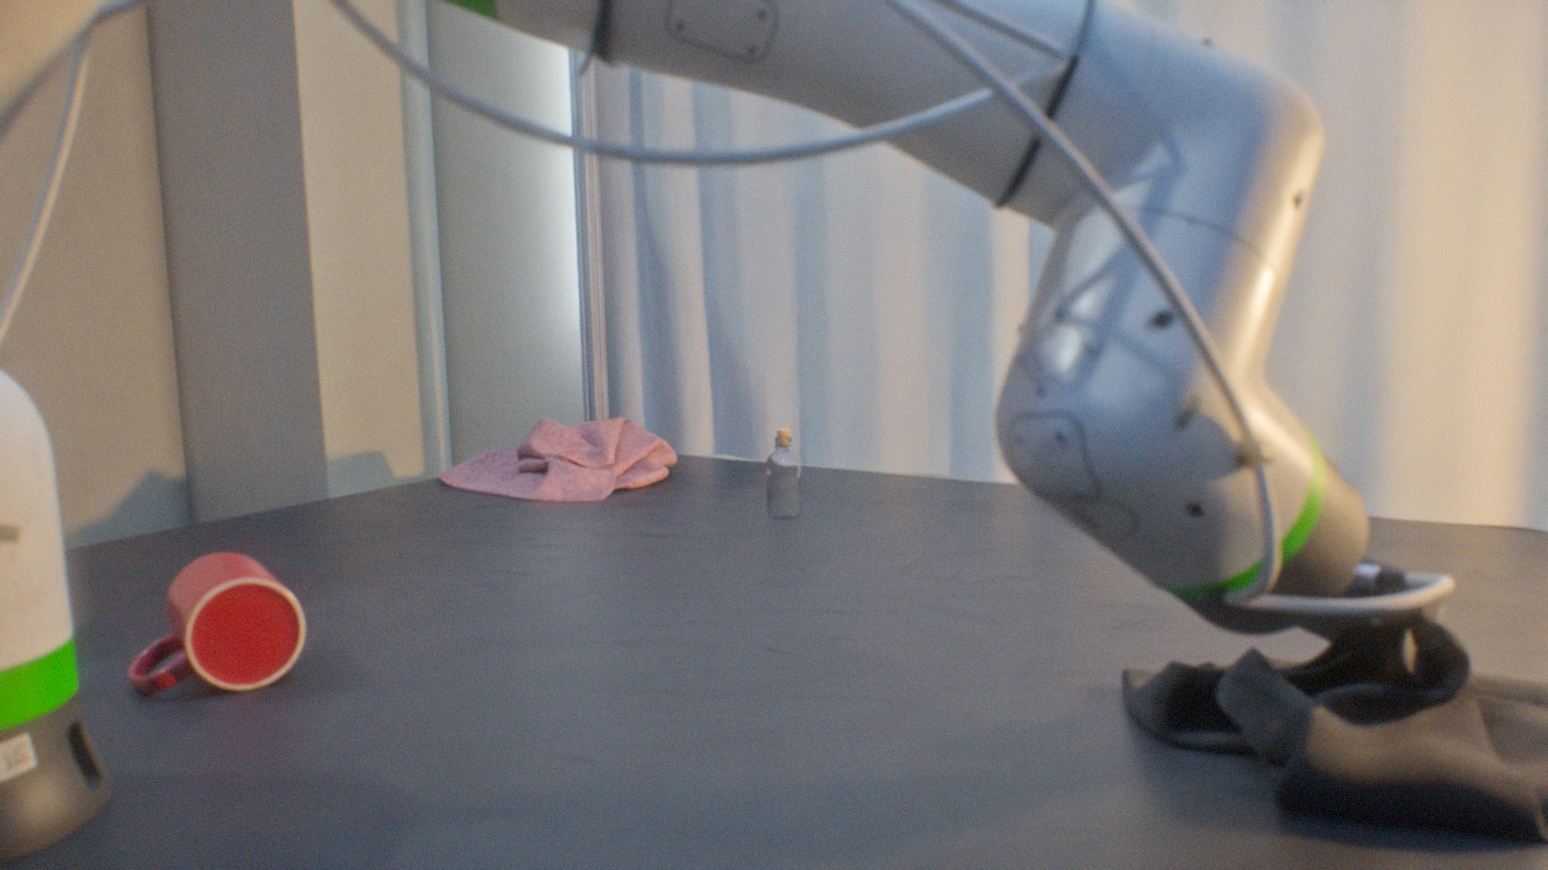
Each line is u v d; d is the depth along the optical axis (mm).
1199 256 508
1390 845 600
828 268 1724
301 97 2045
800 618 1017
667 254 1884
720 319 1868
